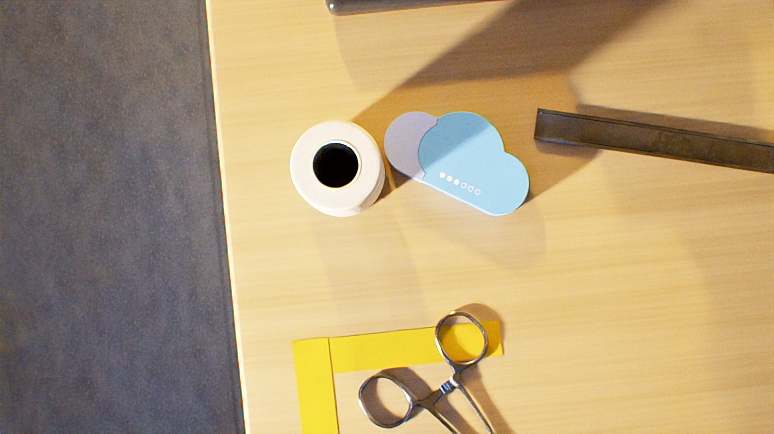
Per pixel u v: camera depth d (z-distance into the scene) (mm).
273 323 744
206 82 1614
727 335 740
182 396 1602
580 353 741
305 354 743
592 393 740
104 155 1613
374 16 749
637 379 740
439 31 748
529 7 748
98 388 1604
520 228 744
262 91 748
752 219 742
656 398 740
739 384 739
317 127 672
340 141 671
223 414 1601
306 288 744
